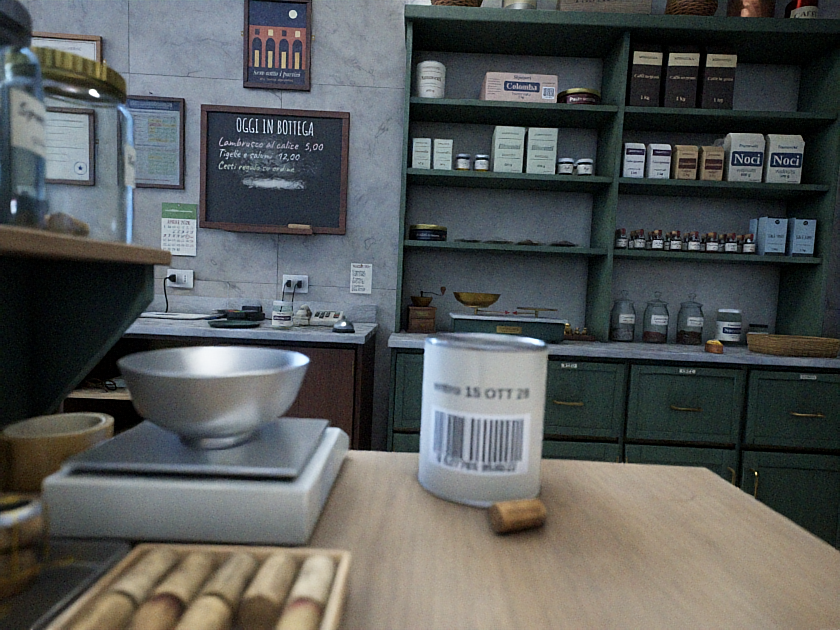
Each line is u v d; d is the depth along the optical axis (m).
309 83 2.260
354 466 0.542
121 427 2.155
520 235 2.305
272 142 2.276
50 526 0.356
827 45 2.091
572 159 2.079
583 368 1.861
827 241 2.072
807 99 2.216
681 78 2.052
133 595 0.273
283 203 2.293
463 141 2.279
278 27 2.252
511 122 2.234
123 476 0.364
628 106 2.050
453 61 2.258
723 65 2.050
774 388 1.871
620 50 2.063
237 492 0.355
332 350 1.765
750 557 0.393
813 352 1.899
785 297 2.278
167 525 0.356
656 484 0.533
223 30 2.263
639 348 1.938
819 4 2.260
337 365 1.773
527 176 2.066
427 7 1.985
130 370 0.360
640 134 2.278
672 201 2.297
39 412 0.555
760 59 2.223
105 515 0.356
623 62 2.032
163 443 0.406
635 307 2.326
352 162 2.298
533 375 0.463
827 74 2.117
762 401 1.874
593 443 1.879
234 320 1.956
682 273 2.316
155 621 0.252
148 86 2.278
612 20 1.989
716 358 1.849
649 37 2.066
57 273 0.546
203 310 2.320
